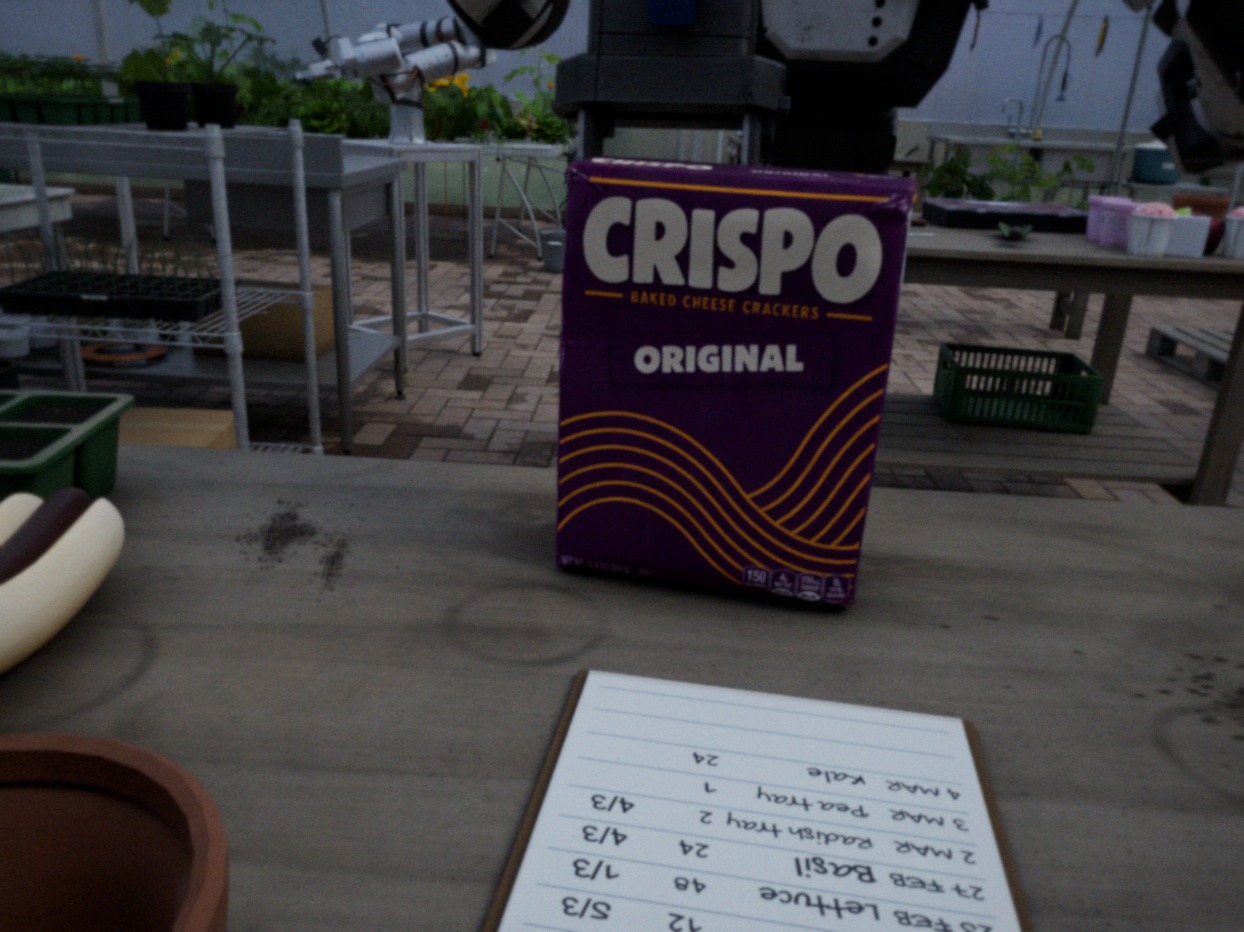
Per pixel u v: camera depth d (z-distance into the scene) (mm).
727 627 483
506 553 548
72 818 222
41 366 2935
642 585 520
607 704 404
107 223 7245
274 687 417
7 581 424
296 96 5952
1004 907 312
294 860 326
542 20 715
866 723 401
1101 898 328
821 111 903
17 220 2407
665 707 404
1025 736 411
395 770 371
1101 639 491
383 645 452
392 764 374
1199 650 486
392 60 3205
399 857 329
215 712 399
